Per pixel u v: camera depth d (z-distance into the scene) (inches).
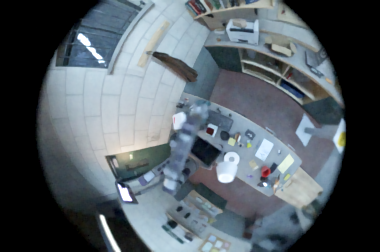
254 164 24.63
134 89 25.46
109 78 14.32
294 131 24.74
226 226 34.95
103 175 22.53
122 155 36.94
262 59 24.02
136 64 19.66
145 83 27.87
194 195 71.05
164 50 23.50
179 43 24.98
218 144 35.32
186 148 15.68
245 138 27.66
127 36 8.25
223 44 26.24
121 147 31.23
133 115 31.01
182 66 29.73
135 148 39.36
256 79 43.29
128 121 30.03
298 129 21.35
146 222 27.40
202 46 34.36
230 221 41.10
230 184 62.99
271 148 20.02
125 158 39.53
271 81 31.87
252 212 38.22
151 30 12.24
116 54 10.37
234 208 55.25
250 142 26.30
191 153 25.30
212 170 76.01
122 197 13.17
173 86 40.00
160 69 28.93
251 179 24.65
